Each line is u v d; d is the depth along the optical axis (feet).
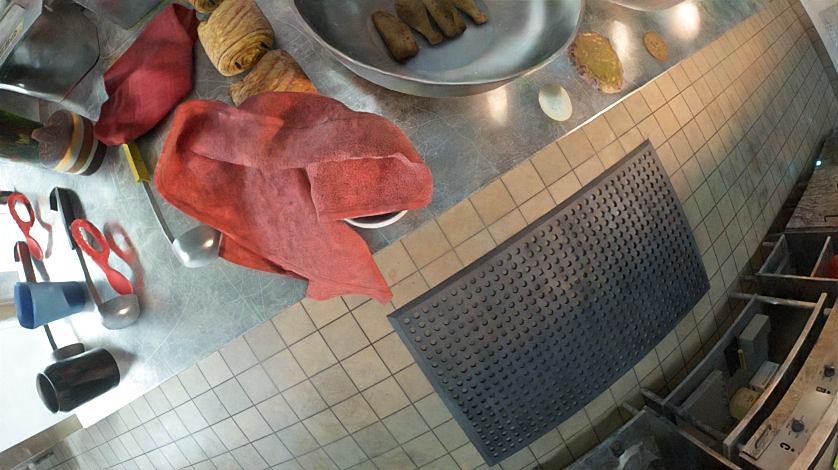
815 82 4.182
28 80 0.832
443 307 3.946
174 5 1.100
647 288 3.947
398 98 1.117
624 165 4.013
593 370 3.906
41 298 0.813
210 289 1.092
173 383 3.936
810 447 1.045
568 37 0.780
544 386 3.902
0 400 1.913
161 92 1.057
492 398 3.899
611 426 3.906
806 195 3.387
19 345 2.660
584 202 4.033
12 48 0.626
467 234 4.018
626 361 3.908
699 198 4.037
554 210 4.007
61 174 1.111
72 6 0.908
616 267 3.960
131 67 1.120
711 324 3.957
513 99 1.117
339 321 3.979
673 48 1.132
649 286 3.948
